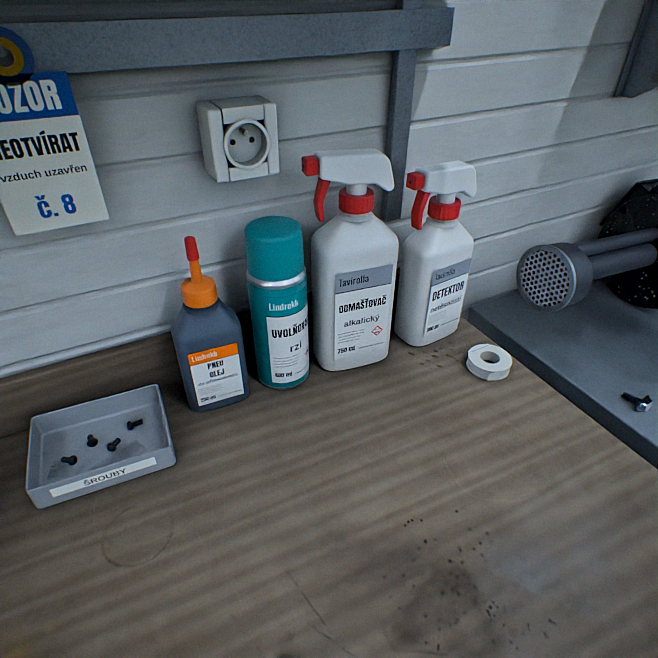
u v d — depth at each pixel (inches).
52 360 20.77
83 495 18.63
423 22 19.66
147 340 21.88
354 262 20.74
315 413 22.05
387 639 14.70
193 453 20.23
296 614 15.25
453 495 18.67
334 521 17.78
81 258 19.07
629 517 17.98
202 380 20.88
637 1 25.35
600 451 20.40
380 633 14.83
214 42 16.55
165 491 18.77
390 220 24.69
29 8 14.62
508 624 15.05
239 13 17.14
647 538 17.34
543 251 25.97
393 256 21.43
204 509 18.16
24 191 15.69
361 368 24.53
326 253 20.40
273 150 18.64
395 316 26.28
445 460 19.99
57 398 21.05
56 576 16.19
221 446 20.53
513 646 14.57
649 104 30.18
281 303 20.21
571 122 27.82
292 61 18.83
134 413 21.87
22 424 20.94
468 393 23.12
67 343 20.67
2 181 15.28
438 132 23.84
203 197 20.04
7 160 15.05
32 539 17.22
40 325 19.73
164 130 18.01
